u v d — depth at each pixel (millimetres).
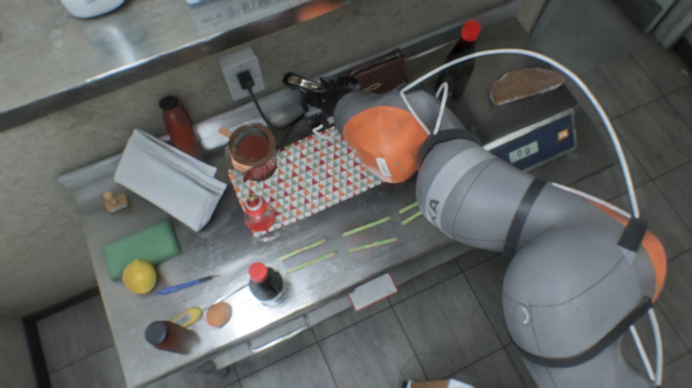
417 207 1187
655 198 2061
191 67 1036
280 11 650
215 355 1182
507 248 692
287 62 1164
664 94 2248
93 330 1842
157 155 1115
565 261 554
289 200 1185
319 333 1848
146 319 1085
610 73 2286
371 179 1208
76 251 1518
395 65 1125
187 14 646
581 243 570
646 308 560
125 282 1053
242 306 1097
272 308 1097
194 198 1106
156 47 626
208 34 634
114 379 1780
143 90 1032
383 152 807
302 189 1196
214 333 1076
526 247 610
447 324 1865
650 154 2136
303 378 1790
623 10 2395
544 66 1208
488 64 1208
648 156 2132
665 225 2019
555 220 649
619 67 2299
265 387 1777
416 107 842
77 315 1861
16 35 630
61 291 1724
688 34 2241
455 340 1844
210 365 1530
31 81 606
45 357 1805
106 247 1121
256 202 1035
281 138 1250
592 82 2267
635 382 583
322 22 1094
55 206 1258
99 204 1180
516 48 1227
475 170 692
